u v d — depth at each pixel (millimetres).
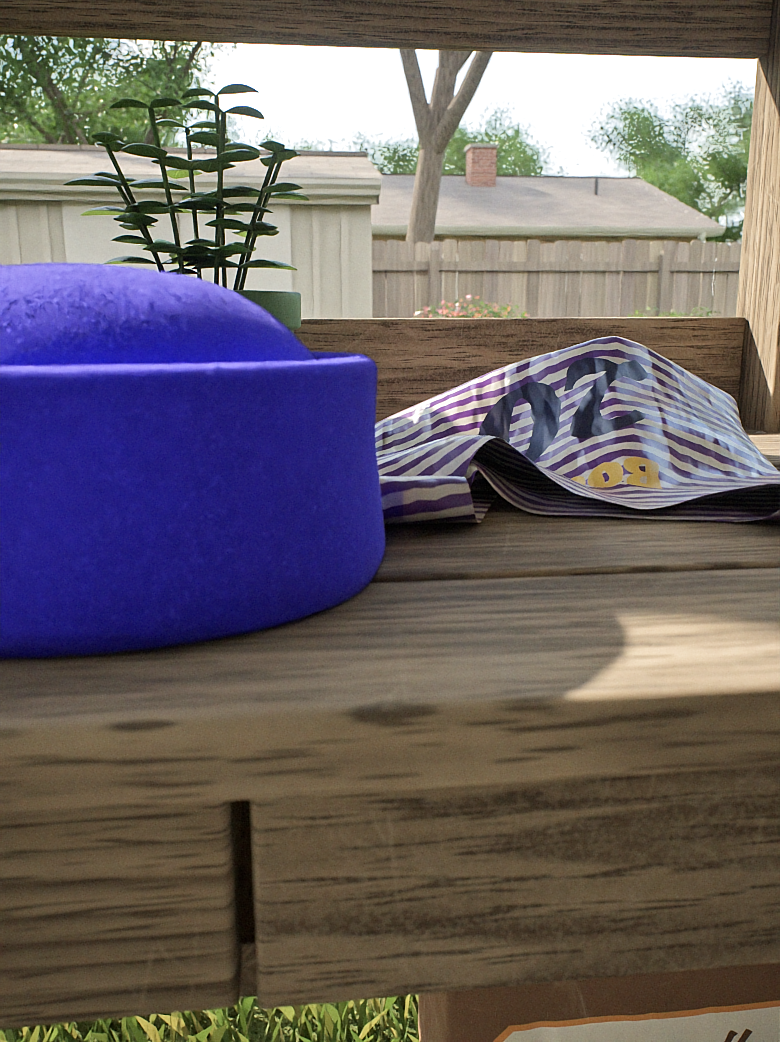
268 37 645
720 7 677
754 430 712
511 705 202
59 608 220
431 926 255
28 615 220
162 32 635
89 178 536
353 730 198
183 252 539
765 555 326
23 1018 244
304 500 247
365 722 198
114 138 536
